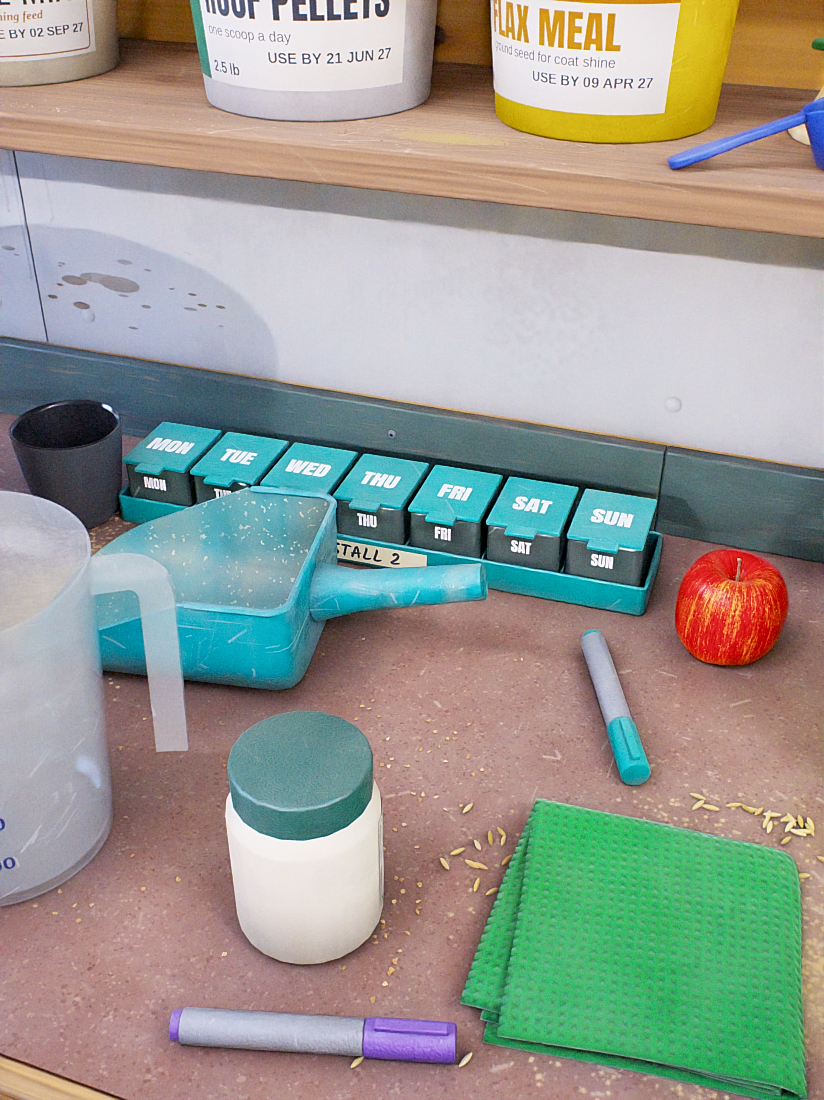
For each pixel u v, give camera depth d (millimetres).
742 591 806
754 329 886
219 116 732
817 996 618
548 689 822
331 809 577
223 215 991
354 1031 582
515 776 752
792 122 618
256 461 970
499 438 993
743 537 962
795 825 715
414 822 720
